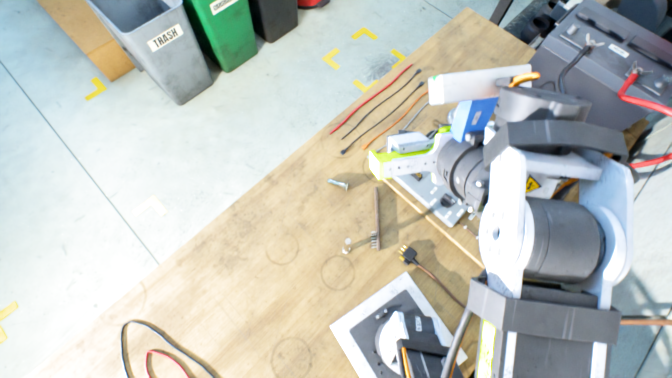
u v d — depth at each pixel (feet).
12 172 5.715
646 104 1.823
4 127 6.066
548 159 0.764
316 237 2.399
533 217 0.666
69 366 2.043
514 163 0.703
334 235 2.408
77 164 5.802
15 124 6.097
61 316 4.829
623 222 0.665
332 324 2.139
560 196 0.825
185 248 2.347
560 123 0.719
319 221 2.447
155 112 6.267
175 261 2.310
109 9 5.295
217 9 5.404
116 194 5.596
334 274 2.298
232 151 5.971
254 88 6.541
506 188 0.723
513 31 6.683
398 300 2.156
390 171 1.140
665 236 1.627
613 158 0.767
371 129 2.775
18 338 4.703
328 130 2.762
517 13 7.541
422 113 2.851
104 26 6.095
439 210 2.381
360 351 2.076
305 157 2.657
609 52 2.302
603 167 0.737
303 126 6.214
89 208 5.489
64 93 6.395
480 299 0.725
